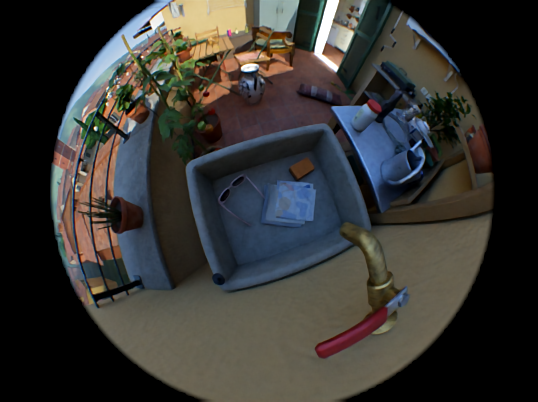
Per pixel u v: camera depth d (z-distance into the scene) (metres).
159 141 0.643
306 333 0.119
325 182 0.558
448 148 0.519
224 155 0.403
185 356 0.060
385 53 0.671
